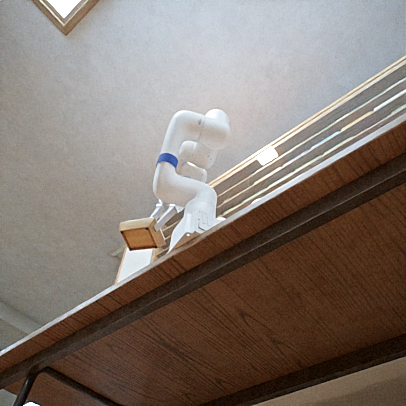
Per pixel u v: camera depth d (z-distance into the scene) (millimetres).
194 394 1099
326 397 988
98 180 2951
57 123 2669
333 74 2376
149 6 2189
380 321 855
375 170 609
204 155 1165
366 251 727
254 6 2164
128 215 3153
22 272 3648
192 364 1001
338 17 2179
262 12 2181
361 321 858
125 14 2220
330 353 941
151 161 2824
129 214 3146
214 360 984
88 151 2796
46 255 3489
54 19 2240
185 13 2203
